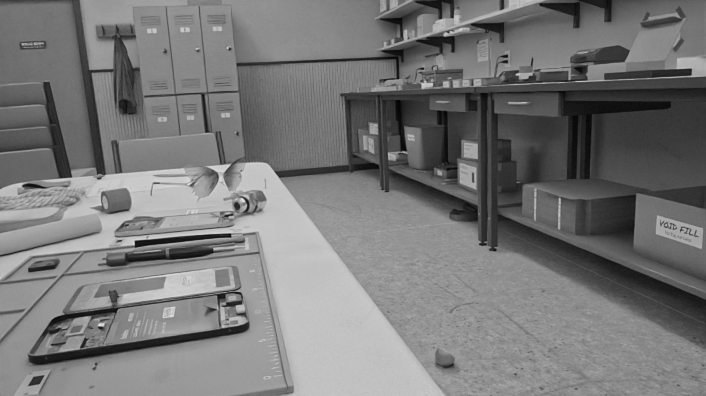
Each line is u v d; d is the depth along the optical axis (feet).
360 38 19.214
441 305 7.221
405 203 13.786
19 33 16.915
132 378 1.039
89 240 2.168
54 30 17.140
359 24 19.115
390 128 17.948
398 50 18.987
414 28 17.738
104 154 17.788
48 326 1.260
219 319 1.287
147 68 16.062
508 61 12.213
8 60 16.977
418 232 10.945
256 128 18.842
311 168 19.545
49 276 1.678
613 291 7.346
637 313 6.615
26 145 5.354
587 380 5.206
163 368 1.072
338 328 1.231
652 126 8.304
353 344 1.149
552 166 10.992
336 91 19.295
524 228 10.791
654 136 8.285
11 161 5.309
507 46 12.221
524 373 5.405
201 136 6.206
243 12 18.101
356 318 1.280
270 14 18.323
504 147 10.909
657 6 7.967
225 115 16.854
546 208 8.142
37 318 1.363
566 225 7.726
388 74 19.629
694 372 5.221
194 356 1.116
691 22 7.420
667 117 8.002
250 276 1.599
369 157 17.706
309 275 1.603
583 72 8.128
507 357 5.743
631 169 8.834
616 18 8.816
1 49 16.873
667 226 6.057
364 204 13.944
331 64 19.062
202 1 16.392
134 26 17.167
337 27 18.948
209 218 2.348
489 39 11.657
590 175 9.860
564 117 10.443
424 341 6.220
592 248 6.977
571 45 10.014
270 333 1.206
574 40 9.915
